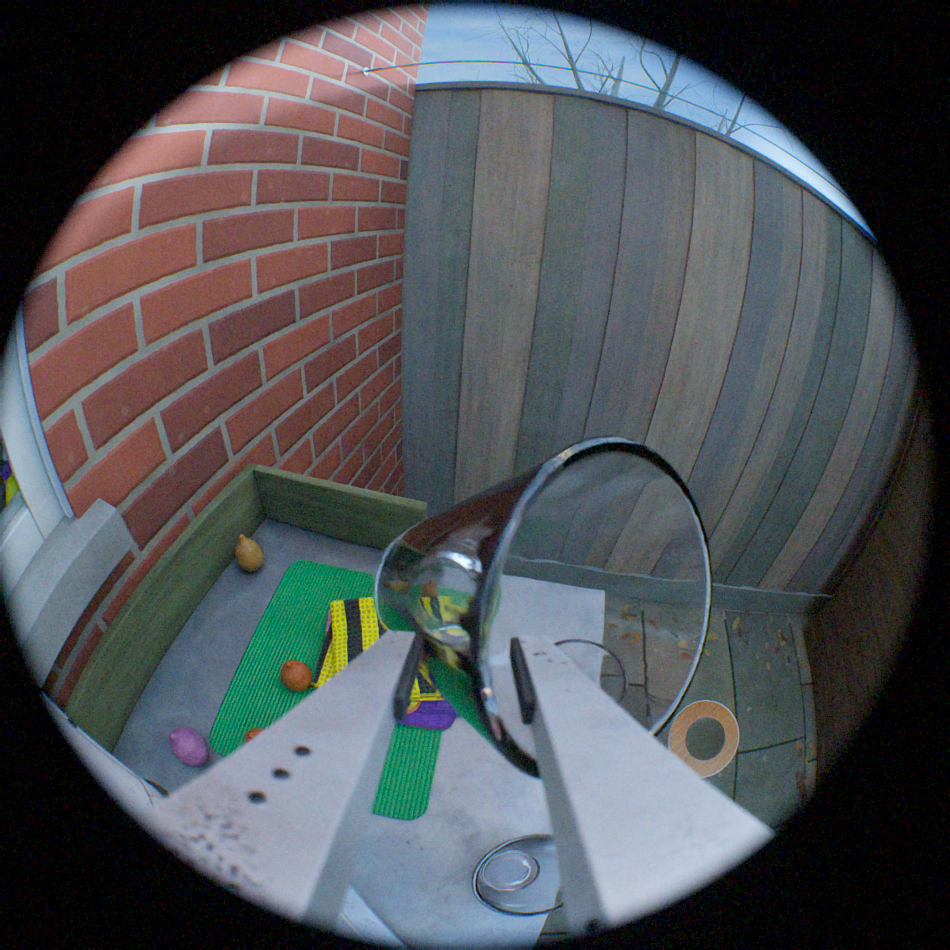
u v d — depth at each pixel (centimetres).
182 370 40.7
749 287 81.6
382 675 7.1
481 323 111.1
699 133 57.9
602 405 116.1
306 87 35.0
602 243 89.9
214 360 46.3
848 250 54.7
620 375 109.3
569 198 84.0
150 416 36.9
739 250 77.0
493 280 102.9
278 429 66.3
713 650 133.0
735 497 120.0
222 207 36.2
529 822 28.3
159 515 40.9
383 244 86.8
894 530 75.1
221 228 38.0
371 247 81.6
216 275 41.1
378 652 8.3
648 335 101.1
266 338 56.6
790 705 100.8
